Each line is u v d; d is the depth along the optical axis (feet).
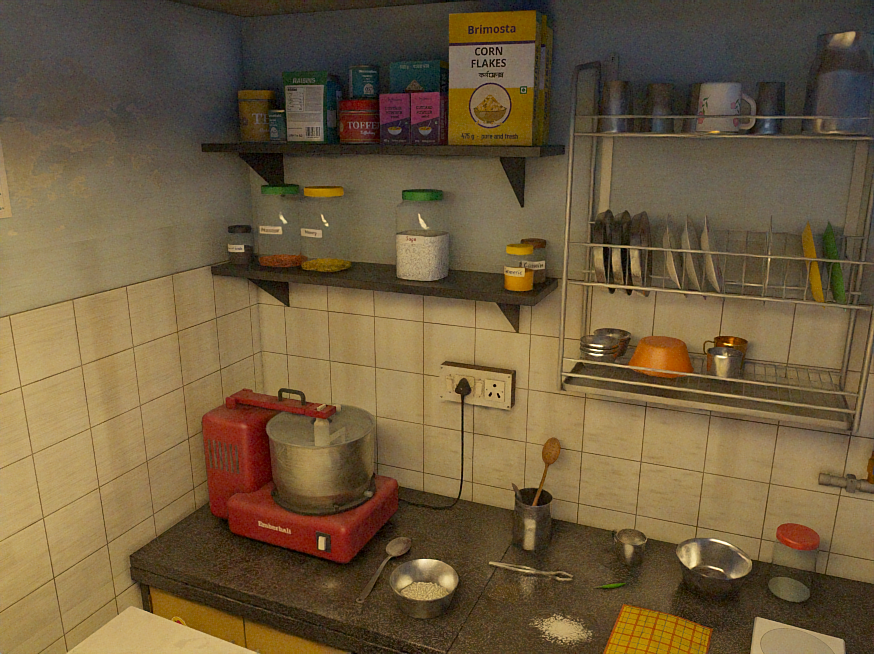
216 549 5.786
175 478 6.136
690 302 5.364
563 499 6.195
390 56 5.841
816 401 4.867
